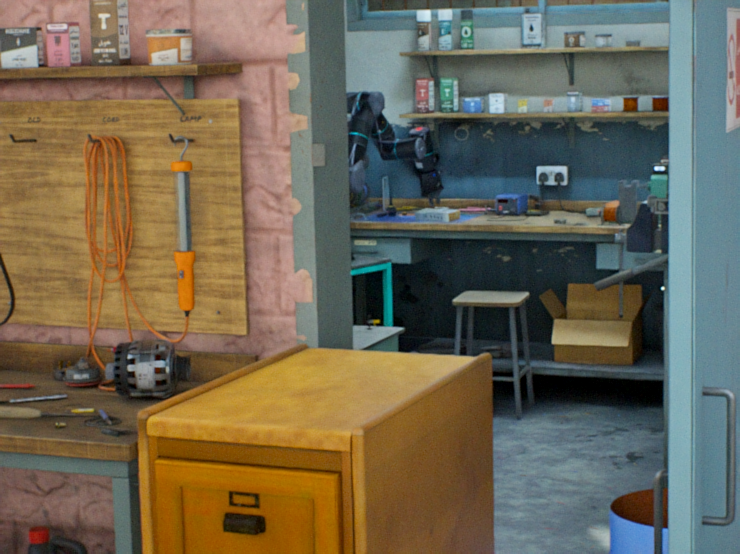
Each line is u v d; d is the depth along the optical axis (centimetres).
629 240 561.0
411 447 284.9
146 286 382.5
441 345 794.3
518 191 797.2
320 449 267.6
